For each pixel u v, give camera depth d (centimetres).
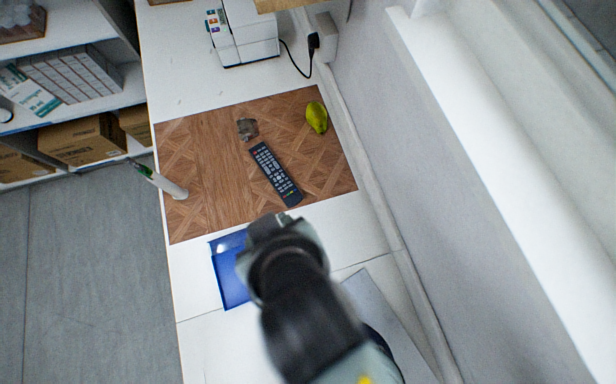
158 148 70.3
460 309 42.4
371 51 46.9
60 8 95.5
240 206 65.2
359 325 11.9
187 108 74.8
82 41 92.0
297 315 12.0
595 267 24.2
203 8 88.1
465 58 32.4
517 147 28.3
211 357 54.5
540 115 26.9
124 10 101.0
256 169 68.6
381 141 53.4
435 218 42.0
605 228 24.2
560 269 24.1
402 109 42.4
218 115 74.0
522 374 32.7
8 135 125.6
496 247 31.0
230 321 56.8
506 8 28.2
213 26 70.0
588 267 24.2
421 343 55.8
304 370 11.3
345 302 12.1
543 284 23.7
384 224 61.0
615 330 22.5
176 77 78.4
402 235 56.5
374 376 11.0
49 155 140.6
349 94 63.5
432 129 36.4
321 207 65.5
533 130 28.0
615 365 21.6
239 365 54.1
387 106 46.9
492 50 30.0
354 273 60.4
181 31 84.5
